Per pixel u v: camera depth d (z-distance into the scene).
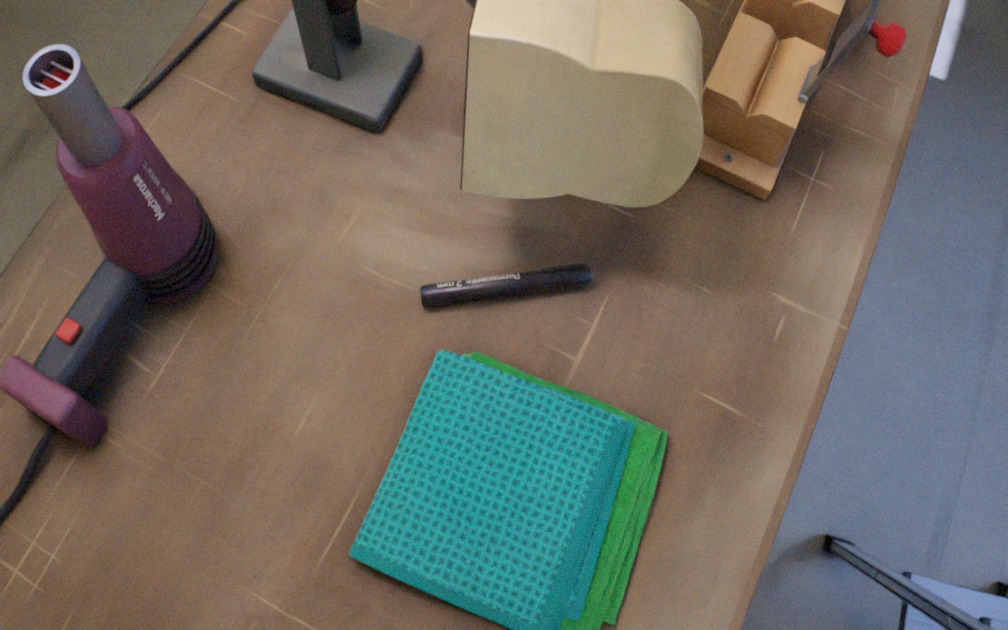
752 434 0.681
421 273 0.722
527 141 0.595
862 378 1.643
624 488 0.644
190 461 0.656
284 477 0.654
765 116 0.704
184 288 0.684
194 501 0.644
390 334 0.701
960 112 1.891
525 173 0.620
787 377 0.699
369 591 0.626
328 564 0.632
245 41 0.805
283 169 0.754
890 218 1.778
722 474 0.668
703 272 0.732
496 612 0.604
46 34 1.880
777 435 0.681
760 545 0.648
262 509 0.645
